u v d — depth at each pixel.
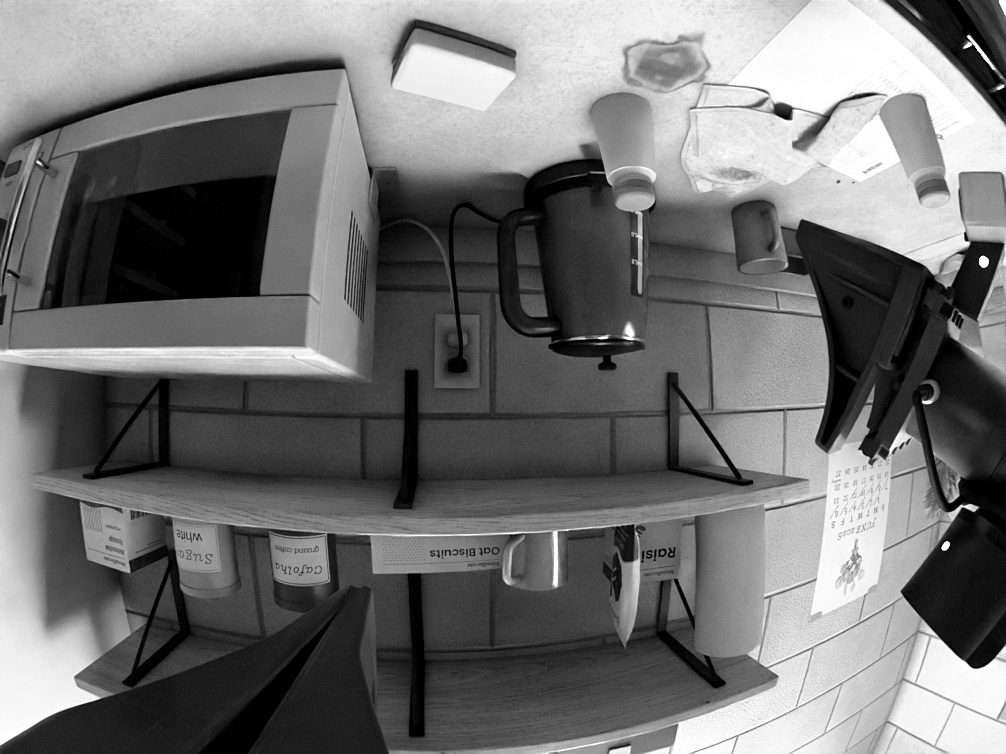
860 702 0.749
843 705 0.739
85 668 0.365
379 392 0.674
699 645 0.514
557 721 0.464
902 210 0.457
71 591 0.431
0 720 0.172
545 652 0.665
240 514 0.406
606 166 0.374
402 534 0.428
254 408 0.645
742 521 0.512
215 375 0.474
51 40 0.162
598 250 0.489
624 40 0.283
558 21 0.270
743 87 0.311
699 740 0.681
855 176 0.411
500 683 0.569
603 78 0.336
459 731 0.446
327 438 0.657
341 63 0.309
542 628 0.669
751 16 0.225
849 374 0.163
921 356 0.136
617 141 0.358
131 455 0.604
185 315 0.268
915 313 0.140
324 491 0.535
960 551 0.102
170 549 0.598
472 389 0.693
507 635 0.661
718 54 0.278
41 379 0.432
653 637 0.680
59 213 0.257
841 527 0.765
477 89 0.321
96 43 0.194
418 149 0.465
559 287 0.517
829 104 0.298
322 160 0.291
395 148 0.460
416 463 0.665
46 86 0.208
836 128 0.309
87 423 0.547
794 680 0.723
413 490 0.543
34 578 0.353
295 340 0.278
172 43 0.232
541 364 0.710
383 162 0.489
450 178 0.537
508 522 0.442
